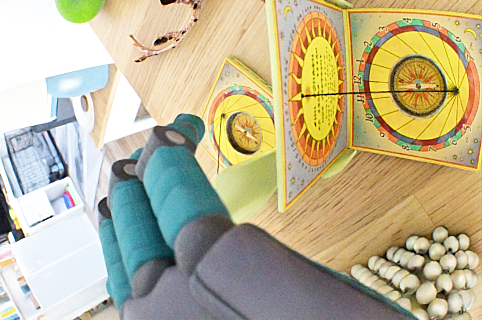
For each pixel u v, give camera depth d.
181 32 0.239
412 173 0.169
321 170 0.151
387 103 0.159
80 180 2.898
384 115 0.163
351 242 0.216
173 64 0.280
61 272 2.644
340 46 0.155
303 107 0.122
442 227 0.158
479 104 0.120
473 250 0.149
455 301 0.106
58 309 2.619
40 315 2.340
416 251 0.160
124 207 0.082
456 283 0.119
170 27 0.266
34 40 0.400
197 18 0.238
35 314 2.240
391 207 0.186
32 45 0.404
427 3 0.126
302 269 0.052
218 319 0.053
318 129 0.139
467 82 0.122
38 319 2.304
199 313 0.054
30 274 2.433
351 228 0.213
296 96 0.116
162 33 0.276
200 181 0.069
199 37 0.247
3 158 3.180
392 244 0.193
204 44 0.246
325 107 0.144
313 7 0.120
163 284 0.061
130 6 0.296
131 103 0.901
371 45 0.153
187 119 0.107
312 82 0.127
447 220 0.159
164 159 0.073
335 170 0.158
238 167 0.145
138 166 0.083
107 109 0.812
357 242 0.213
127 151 1.961
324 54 0.135
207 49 0.246
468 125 0.129
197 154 0.300
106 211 0.106
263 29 0.205
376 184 0.189
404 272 0.145
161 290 0.060
